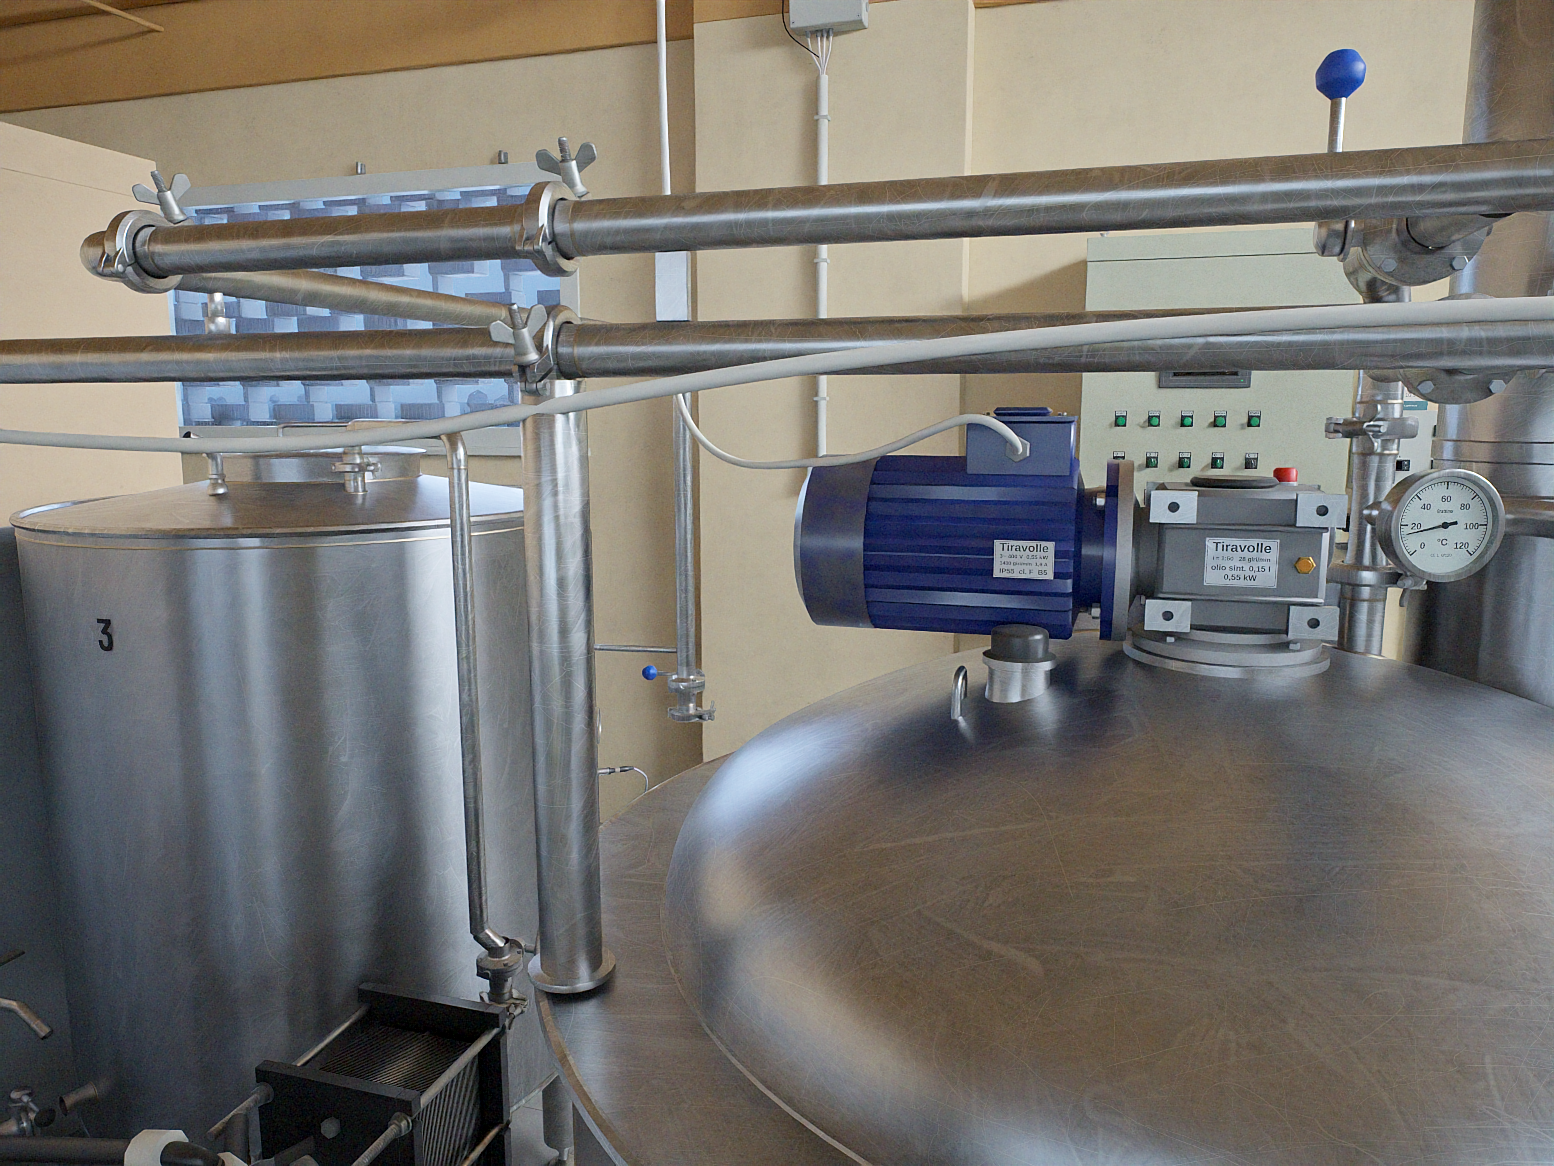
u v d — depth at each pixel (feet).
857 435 13.137
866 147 12.608
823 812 2.700
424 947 6.449
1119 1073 1.869
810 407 13.259
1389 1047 1.817
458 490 5.634
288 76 15.197
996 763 2.620
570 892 2.623
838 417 13.174
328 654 5.959
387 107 14.940
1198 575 2.955
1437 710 2.708
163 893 6.056
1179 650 2.956
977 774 2.600
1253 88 11.813
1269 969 1.956
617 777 15.417
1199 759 2.471
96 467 8.388
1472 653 3.481
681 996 2.643
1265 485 2.944
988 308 12.973
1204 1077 1.828
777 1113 2.204
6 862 7.825
